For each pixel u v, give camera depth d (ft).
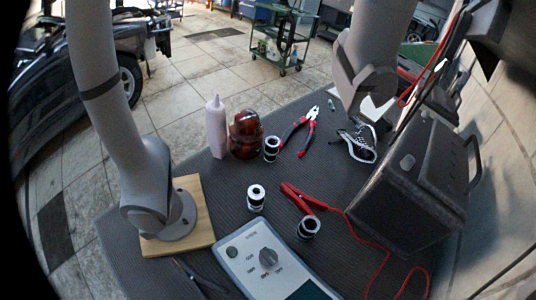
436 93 1.823
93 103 0.258
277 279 0.671
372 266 0.909
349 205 1.189
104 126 0.311
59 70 1.444
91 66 0.215
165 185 0.607
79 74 0.194
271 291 0.619
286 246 0.820
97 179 2.506
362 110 2.172
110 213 0.630
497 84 1.476
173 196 0.688
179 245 0.695
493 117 1.354
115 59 0.298
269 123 1.644
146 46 4.336
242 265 0.680
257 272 0.674
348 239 1.032
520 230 0.416
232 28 12.325
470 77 2.673
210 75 6.976
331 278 0.824
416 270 0.895
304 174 1.339
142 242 0.604
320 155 1.515
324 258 0.913
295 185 1.252
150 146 0.603
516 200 0.578
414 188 0.765
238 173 1.201
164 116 4.766
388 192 0.881
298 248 0.931
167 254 0.647
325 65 10.429
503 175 0.839
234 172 1.198
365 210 1.033
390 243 1.003
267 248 0.726
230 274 0.639
